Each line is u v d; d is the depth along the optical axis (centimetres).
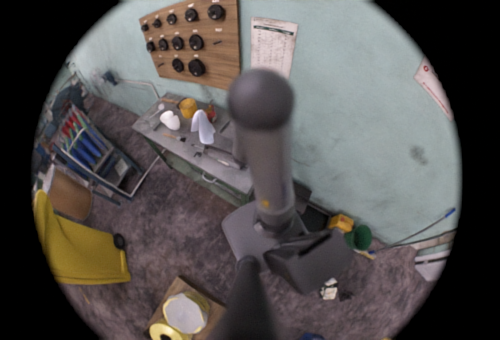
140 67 104.1
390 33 17.8
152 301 116.6
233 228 55.8
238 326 7.1
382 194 85.4
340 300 115.8
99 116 249.3
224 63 70.8
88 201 154.1
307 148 99.2
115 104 255.8
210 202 165.6
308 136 89.9
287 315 114.7
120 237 137.0
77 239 71.9
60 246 46.8
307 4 27.6
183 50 71.0
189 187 172.6
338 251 26.9
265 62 61.9
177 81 104.3
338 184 110.0
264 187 30.5
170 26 54.6
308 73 56.2
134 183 175.1
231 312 9.5
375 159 69.8
